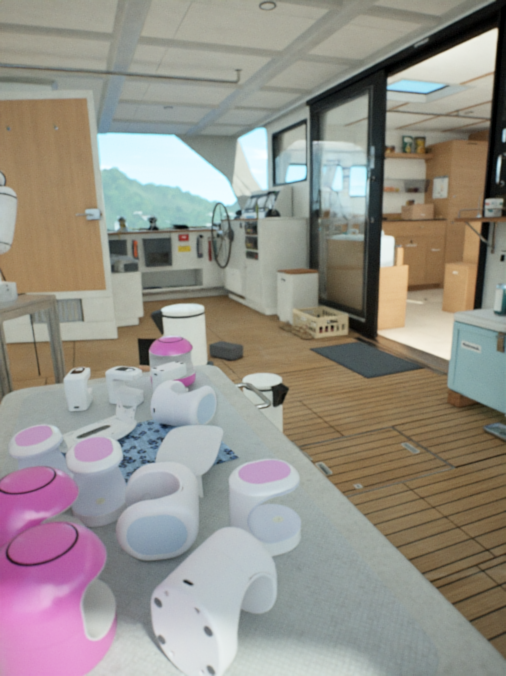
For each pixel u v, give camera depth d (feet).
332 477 5.598
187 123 16.890
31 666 0.991
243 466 1.532
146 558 1.430
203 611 0.983
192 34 8.951
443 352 10.549
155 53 9.910
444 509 4.905
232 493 1.453
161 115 15.751
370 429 6.821
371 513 4.879
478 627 3.468
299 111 14.534
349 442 6.461
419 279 19.138
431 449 6.183
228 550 1.129
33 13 7.801
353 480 5.521
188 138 19.325
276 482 1.433
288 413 7.464
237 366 9.933
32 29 8.319
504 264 8.072
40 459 1.886
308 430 6.845
